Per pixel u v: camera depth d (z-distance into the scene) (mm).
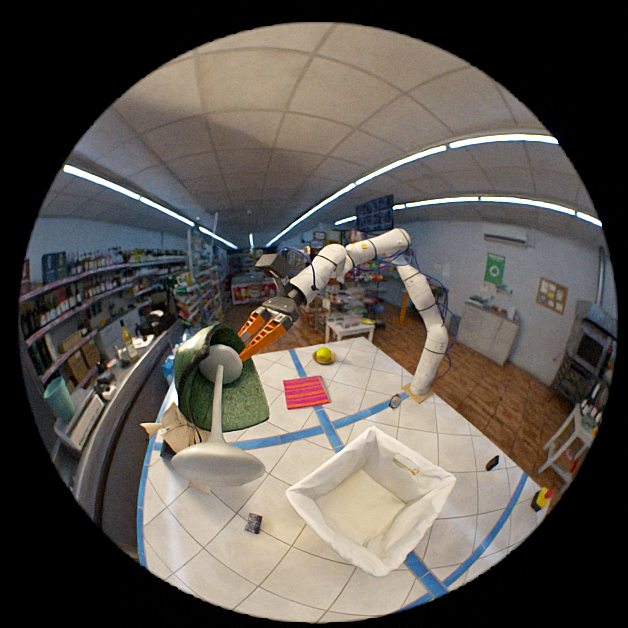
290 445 482
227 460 109
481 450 319
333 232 3635
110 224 1056
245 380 330
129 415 491
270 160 1318
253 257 7758
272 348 2625
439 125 437
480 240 2147
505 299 1897
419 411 587
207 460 100
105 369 542
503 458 231
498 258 1873
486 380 1597
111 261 1153
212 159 1018
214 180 1510
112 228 1143
